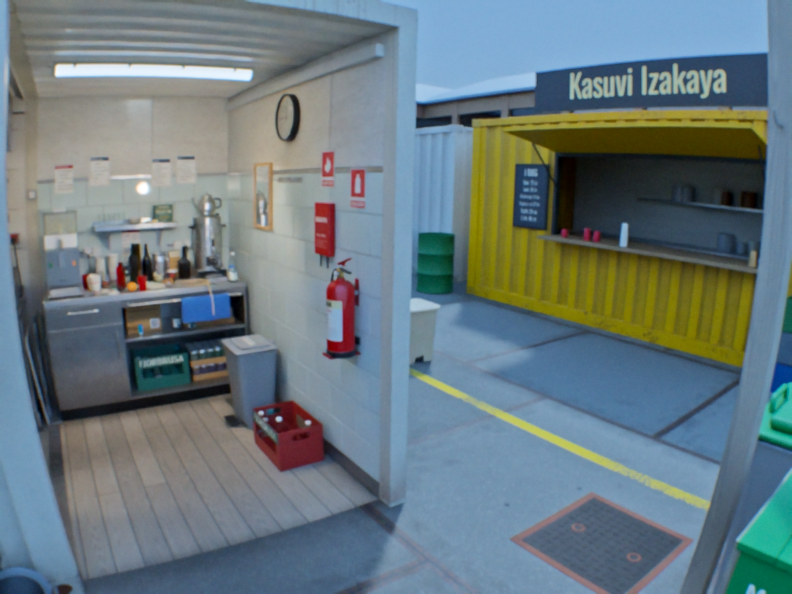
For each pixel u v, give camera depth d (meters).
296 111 3.059
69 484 2.558
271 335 3.777
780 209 1.063
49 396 3.338
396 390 2.575
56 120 3.366
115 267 3.739
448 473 3.054
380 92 2.387
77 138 3.498
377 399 2.672
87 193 3.631
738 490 1.198
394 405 2.585
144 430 3.346
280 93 3.296
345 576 2.136
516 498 2.784
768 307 1.112
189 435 3.347
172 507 2.520
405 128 2.339
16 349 1.532
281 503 2.672
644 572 2.094
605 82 5.763
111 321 3.388
